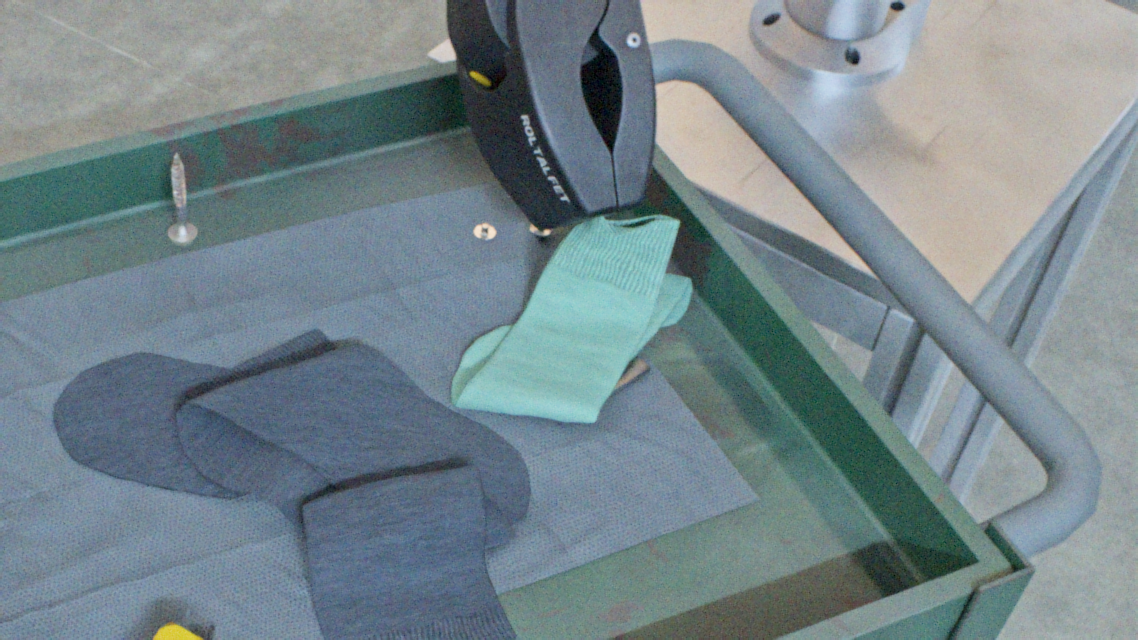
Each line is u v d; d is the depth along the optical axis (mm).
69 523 687
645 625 670
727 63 845
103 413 724
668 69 860
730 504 711
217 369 744
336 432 703
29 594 664
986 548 653
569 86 689
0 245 795
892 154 944
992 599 644
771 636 669
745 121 831
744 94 831
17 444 714
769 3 1008
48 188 783
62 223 803
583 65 724
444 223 817
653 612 674
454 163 850
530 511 703
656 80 865
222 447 710
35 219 794
